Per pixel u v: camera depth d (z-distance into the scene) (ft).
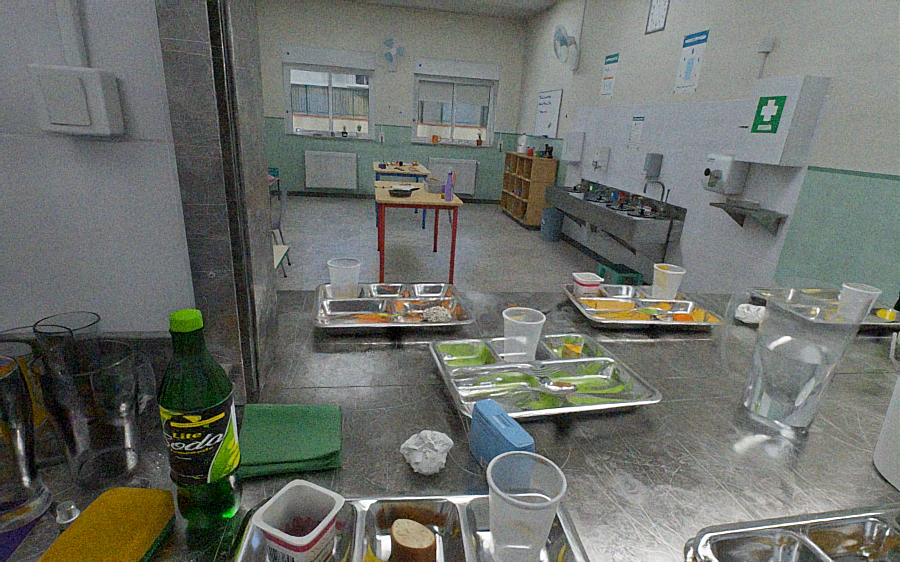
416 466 1.861
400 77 24.709
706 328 3.511
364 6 23.327
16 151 1.894
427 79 25.254
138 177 1.997
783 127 8.747
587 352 3.000
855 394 2.776
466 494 1.687
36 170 1.928
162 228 2.083
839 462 2.161
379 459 1.977
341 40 23.686
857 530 1.510
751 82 10.170
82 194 1.986
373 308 3.444
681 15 12.466
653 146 13.675
